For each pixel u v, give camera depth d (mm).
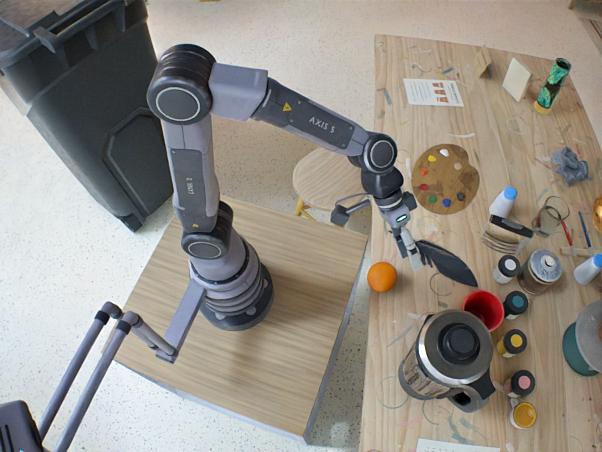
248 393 963
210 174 635
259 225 1210
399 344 1004
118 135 1637
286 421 927
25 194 2240
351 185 1636
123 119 1615
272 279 1121
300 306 1079
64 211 2163
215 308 979
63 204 2189
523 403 865
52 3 1185
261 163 2295
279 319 1061
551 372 940
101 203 2054
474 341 706
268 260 1151
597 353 849
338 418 1599
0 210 2184
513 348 917
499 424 884
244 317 1018
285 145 2361
